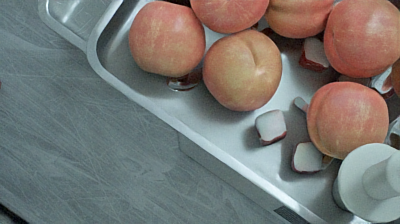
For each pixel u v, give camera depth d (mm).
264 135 788
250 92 760
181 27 758
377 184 645
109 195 1126
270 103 830
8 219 1050
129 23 845
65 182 1129
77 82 1156
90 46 790
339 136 736
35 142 1139
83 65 1161
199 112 828
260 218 1121
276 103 830
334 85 758
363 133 733
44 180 1129
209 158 975
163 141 1141
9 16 1174
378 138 744
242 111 828
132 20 846
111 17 796
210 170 1092
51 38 1168
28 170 1132
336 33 751
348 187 698
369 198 693
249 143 822
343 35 740
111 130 1143
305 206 810
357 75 765
